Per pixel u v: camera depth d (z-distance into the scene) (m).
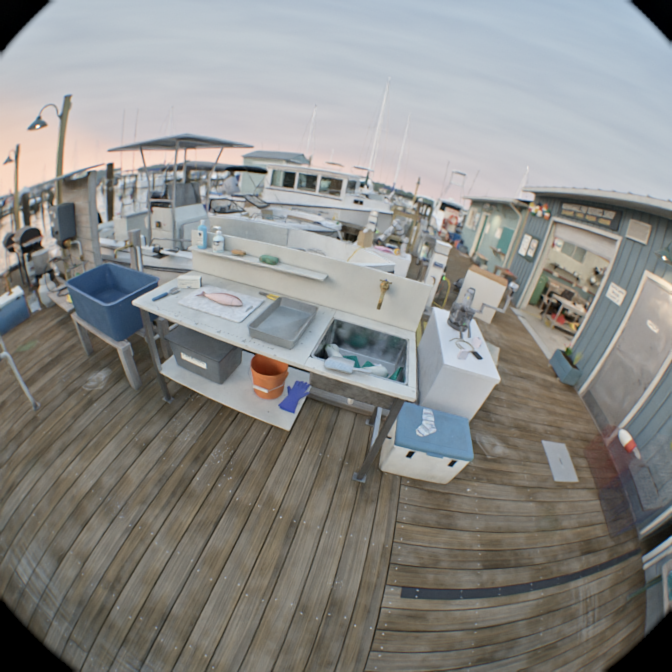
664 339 1.410
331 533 1.230
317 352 1.316
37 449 0.885
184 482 1.273
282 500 1.375
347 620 0.768
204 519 1.117
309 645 0.610
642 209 1.750
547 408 2.515
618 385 2.093
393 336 1.528
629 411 1.769
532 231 5.421
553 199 4.428
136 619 0.420
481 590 0.887
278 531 1.182
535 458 1.852
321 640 0.646
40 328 1.823
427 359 2.470
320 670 0.473
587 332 3.020
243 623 0.654
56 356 1.648
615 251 2.448
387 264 2.955
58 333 1.894
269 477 1.478
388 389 1.116
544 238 4.803
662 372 1.358
